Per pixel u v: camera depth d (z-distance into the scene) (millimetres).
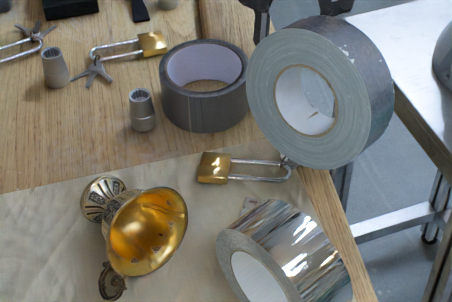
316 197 766
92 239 730
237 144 823
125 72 916
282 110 682
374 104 614
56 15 989
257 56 669
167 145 824
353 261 708
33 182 788
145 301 678
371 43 629
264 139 825
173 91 804
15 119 858
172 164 800
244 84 816
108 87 896
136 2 1006
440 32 1157
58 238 731
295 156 692
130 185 780
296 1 2505
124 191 684
